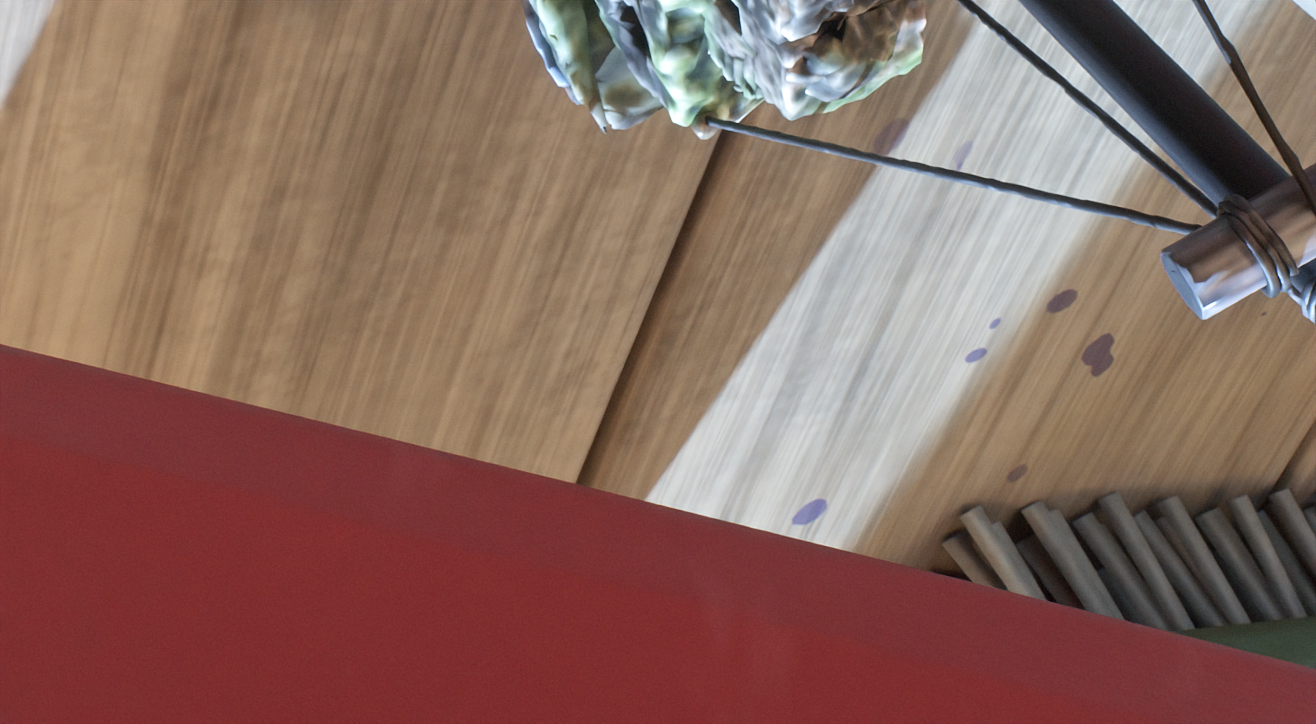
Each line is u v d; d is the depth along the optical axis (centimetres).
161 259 32.8
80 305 32.7
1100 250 42.8
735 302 39.1
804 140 23.4
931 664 6.7
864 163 38.3
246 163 32.4
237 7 30.6
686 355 39.4
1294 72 41.9
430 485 7.0
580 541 6.9
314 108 32.3
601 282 37.3
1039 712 6.6
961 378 43.4
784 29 22.4
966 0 22.4
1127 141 20.0
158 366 34.1
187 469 6.7
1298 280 17.6
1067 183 41.0
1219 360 46.9
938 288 41.3
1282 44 41.2
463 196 34.7
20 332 32.5
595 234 36.5
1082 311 43.7
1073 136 40.3
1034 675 6.7
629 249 37.1
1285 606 49.0
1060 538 46.8
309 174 33.0
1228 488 50.3
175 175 32.0
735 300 39.0
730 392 40.5
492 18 32.7
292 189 33.1
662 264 37.7
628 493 41.1
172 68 30.8
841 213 38.8
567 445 39.5
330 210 33.7
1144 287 44.1
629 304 37.9
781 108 23.4
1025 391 44.6
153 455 6.7
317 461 6.9
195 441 6.9
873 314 41.0
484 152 34.3
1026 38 38.1
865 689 6.5
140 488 6.6
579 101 26.0
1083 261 42.7
